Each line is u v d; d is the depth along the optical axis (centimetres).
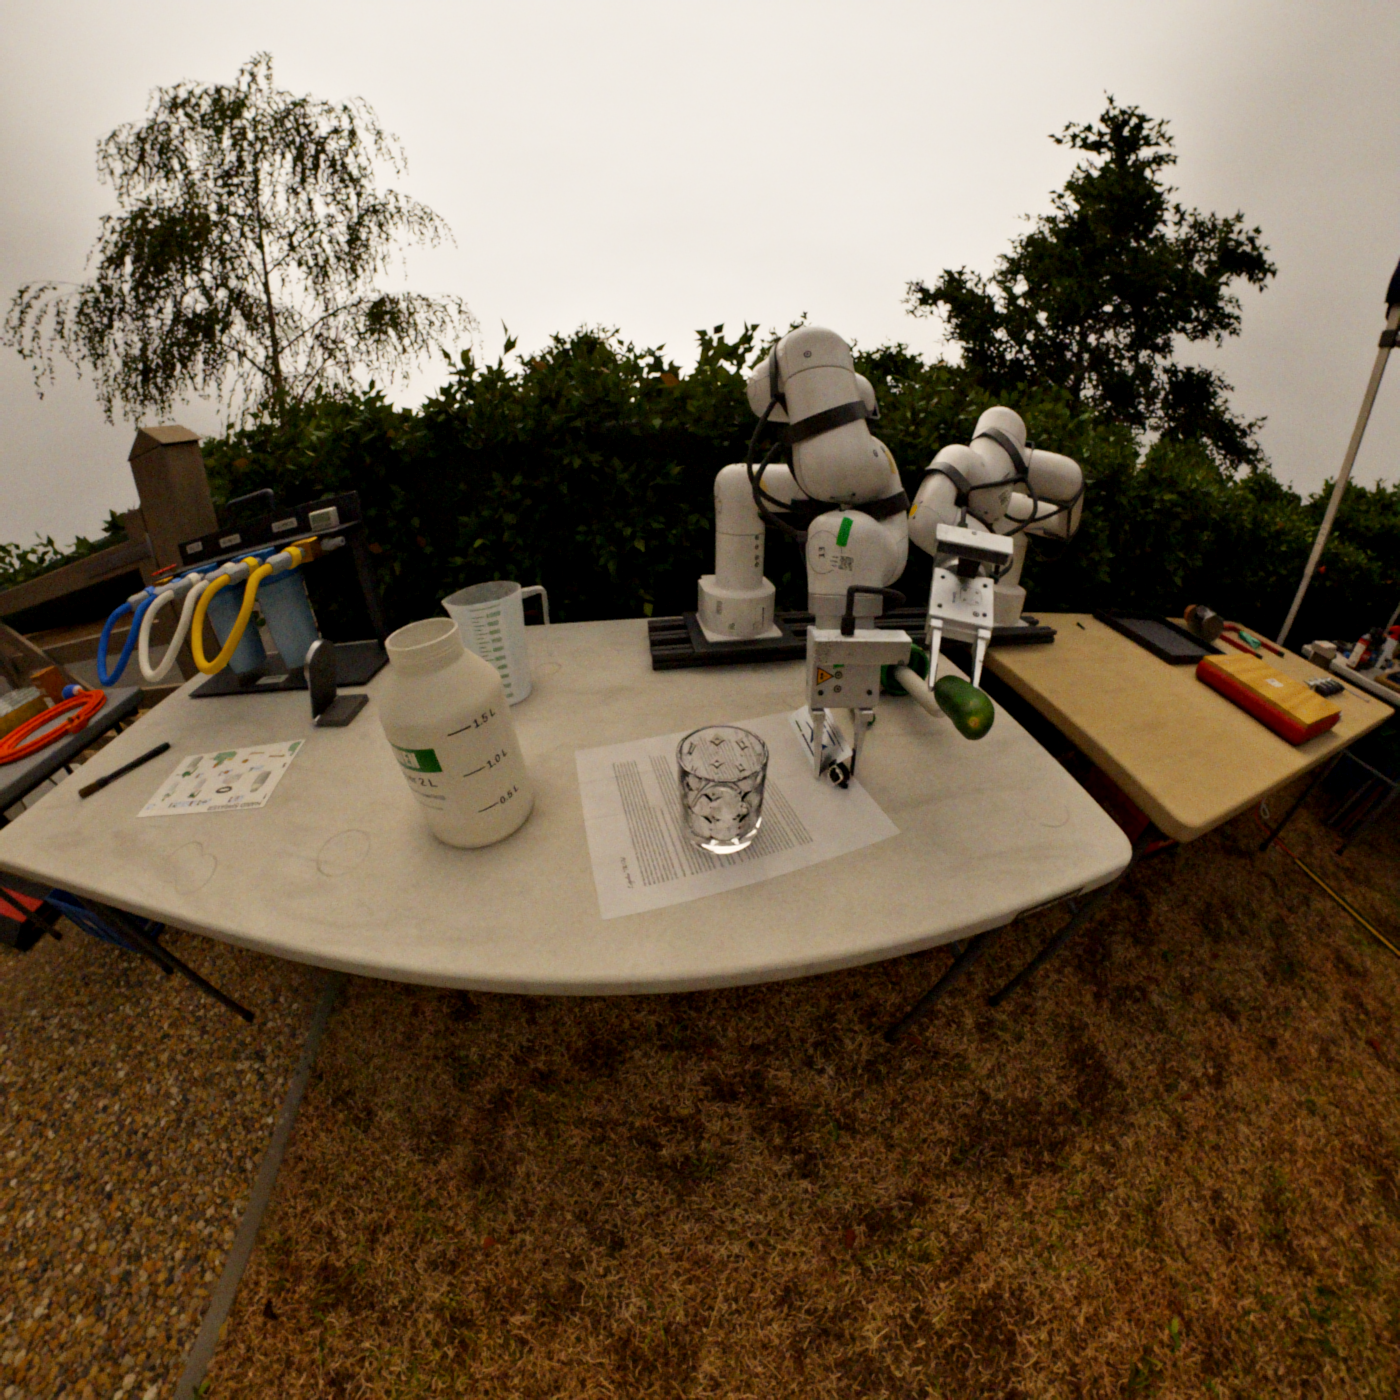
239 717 59.5
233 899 29.8
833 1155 56.8
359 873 36.3
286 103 243.8
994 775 49.5
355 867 36.8
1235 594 137.6
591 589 114.7
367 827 41.8
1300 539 116.6
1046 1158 45.8
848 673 45.5
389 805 45.1
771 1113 65.9
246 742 53.3
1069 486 51.9
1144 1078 52.2
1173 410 805.2
